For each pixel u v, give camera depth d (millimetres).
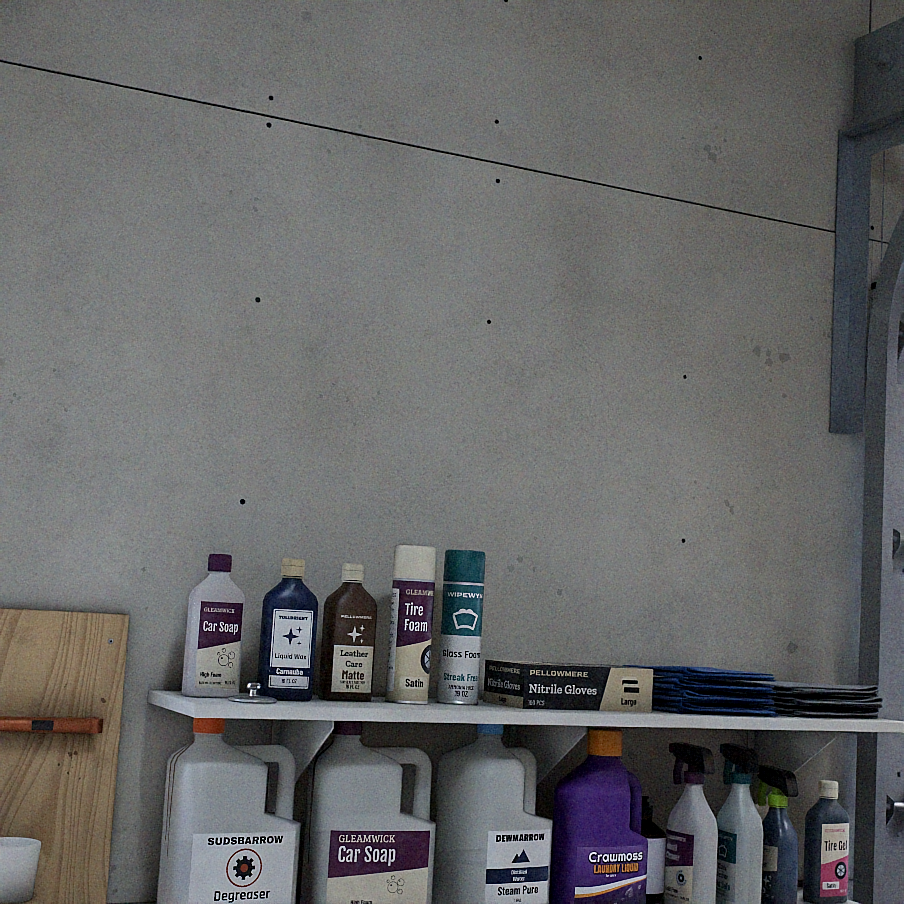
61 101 2203
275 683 2116
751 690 2413
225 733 2244
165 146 2268
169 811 2072
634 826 2391
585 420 2562
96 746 2142
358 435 2374
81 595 2165
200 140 2293
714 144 2725
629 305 2618
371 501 2376
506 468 2487
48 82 2197
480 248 2495
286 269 2340
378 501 2381
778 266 2770
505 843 2205
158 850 2187
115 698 2159
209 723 2081
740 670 2666
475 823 2202
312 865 2141
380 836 2148
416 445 2417
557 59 2589
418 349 2431
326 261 2371
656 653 2591
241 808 2062
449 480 2439
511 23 2554
